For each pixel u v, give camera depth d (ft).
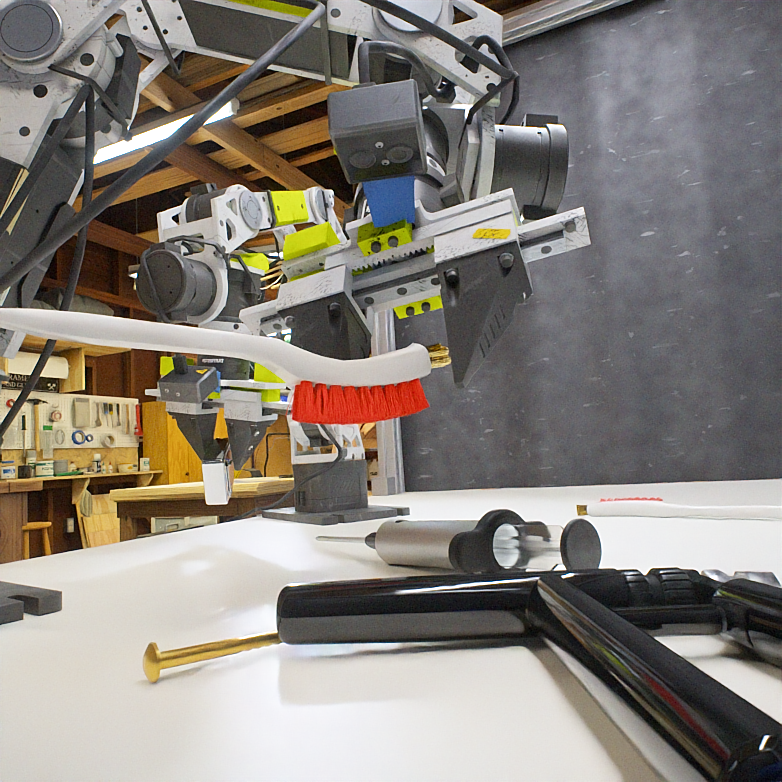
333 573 1.394
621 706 0.468
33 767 0.549
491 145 1.259
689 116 3.651
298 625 0.792
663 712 0.411
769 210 3.481
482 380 4.156
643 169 3.780
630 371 3.689
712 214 3.562
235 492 9.967
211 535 2.331
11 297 1.358
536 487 3.877
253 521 2.797
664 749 0.394
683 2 3.716
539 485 3.864
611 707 0.489
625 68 3.866
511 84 4.151
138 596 1.275
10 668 0.843
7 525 7.182
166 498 10.588
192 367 2.028
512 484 4.020
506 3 8.254
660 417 3.646
